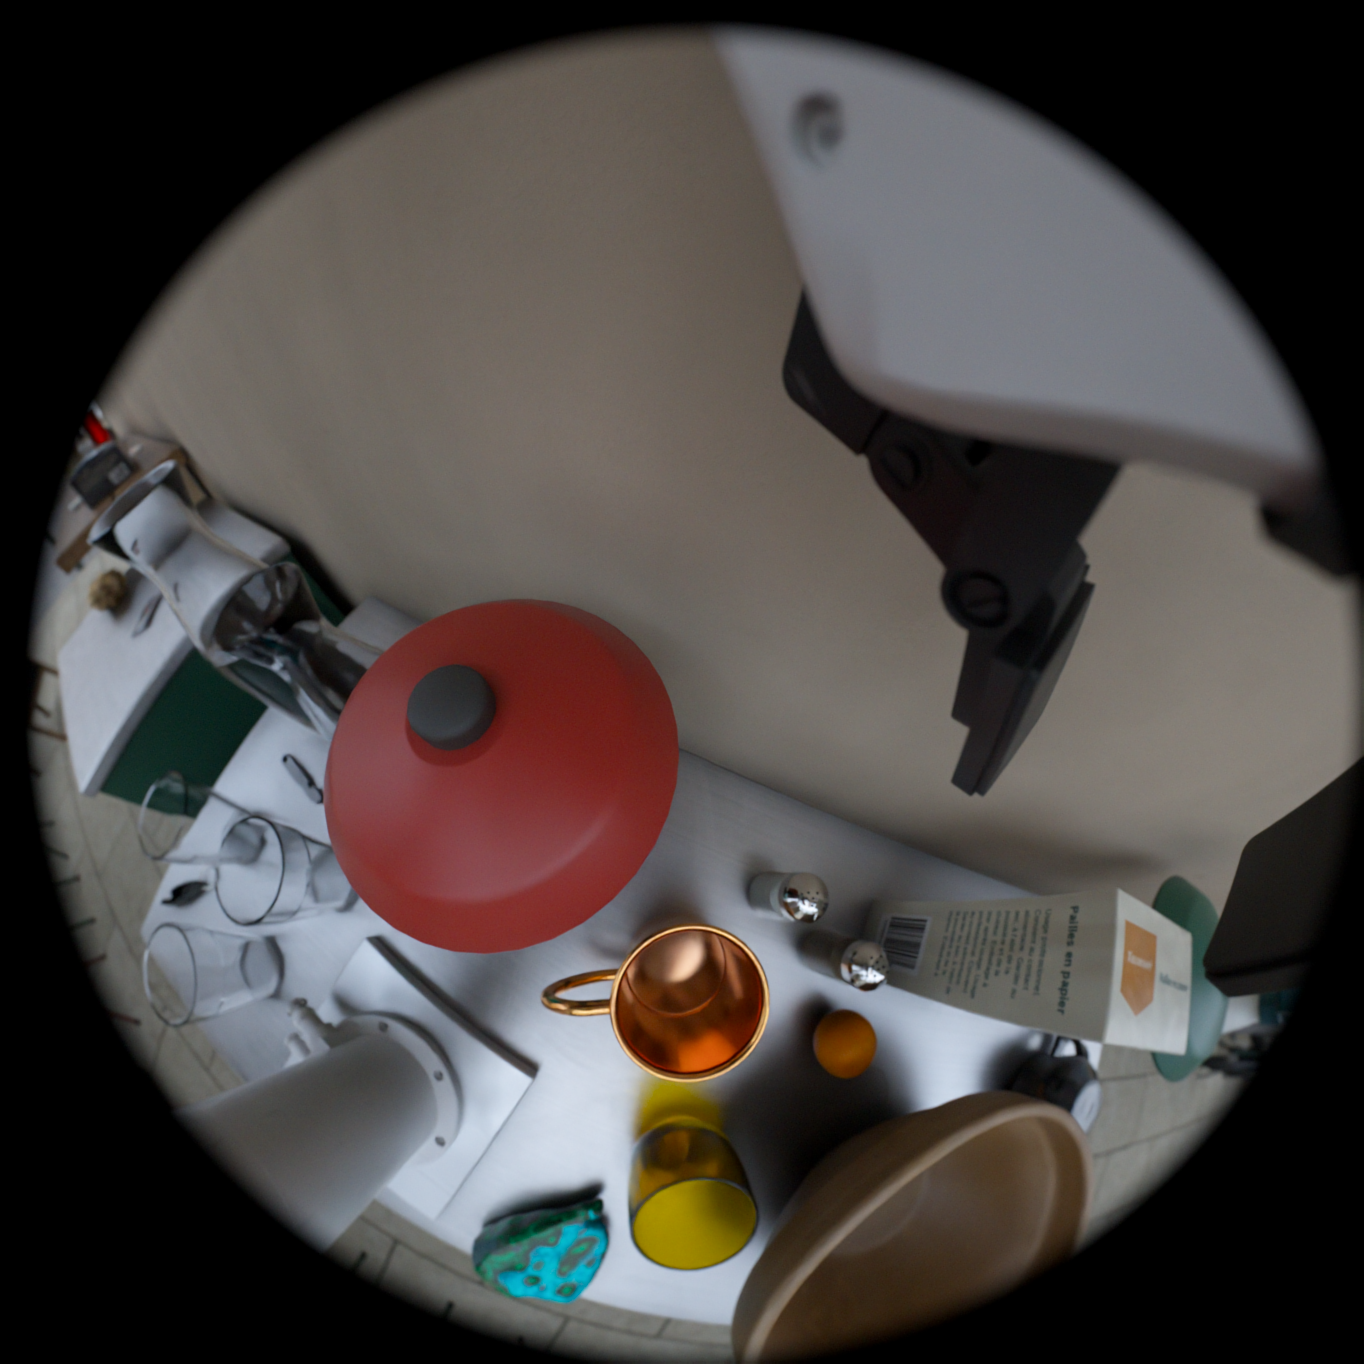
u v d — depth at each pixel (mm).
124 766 148
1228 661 63
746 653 184
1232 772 85
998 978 133
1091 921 104
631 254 61
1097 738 122
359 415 132
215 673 251
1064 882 255
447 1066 163
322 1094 83
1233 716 72
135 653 173
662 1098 190
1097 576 78
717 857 288
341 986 172
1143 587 71
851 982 188
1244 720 69
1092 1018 77
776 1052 217
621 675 126
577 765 104
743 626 168
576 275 68
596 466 124
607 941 244
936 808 236
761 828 306
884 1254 106
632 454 115
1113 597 79
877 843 313
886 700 168
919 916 220
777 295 62
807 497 106
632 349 84
